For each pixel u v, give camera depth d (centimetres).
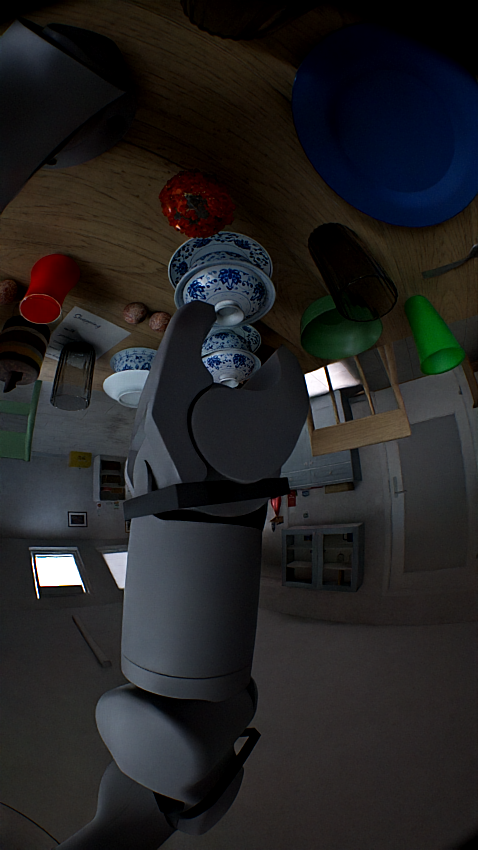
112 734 5.8
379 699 70.9
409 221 9.4
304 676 128.9
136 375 34.2
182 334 11.1
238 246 19.4
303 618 238.0
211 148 8.6
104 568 390.4
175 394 9.7
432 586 133.6
